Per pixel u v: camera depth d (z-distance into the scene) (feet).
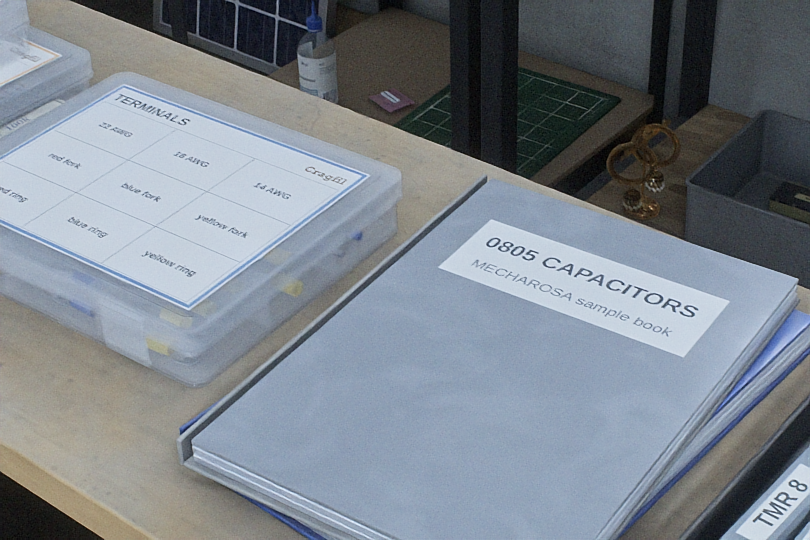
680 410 1.704
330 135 2.363
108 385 1.903
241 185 2.085
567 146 9.232
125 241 1.987
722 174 8.261
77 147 2.176
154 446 1.812
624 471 1.630
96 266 1.944
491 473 1.633
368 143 2.341
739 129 9.081
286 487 1.629
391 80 9.932
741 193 8.518
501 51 7.358
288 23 10.710
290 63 10.151
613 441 1.667
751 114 9.388
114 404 1.874
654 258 1.933
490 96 7.541
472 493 1.610
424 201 2.211
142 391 1.892
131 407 1.869
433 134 9.365
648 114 9.738
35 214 2.043
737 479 1.647
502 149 7.666
